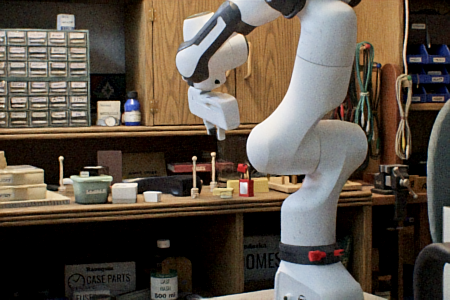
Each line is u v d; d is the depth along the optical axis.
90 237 2.616
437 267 1.249
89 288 2.225
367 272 2.279
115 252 2.646
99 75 2.630
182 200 2.110
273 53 2.509
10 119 2.448
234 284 2.182
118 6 2.640
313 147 1.598
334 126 1.638
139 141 2.648
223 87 2.459
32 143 2.533
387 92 2.593
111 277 2.340
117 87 2.651
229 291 2.221
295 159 1.592
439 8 3.003
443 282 1.342
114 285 2.343
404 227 2.660
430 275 1.251
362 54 2.835
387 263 2.716
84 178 2.026
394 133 2.560
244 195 2.180
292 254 1.619
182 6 2.404
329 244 1.631
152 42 2.386
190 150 2.708
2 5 2.518
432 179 1.369
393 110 2.562
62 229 2.585
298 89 1.568
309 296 1.575
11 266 2.536
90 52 2.616
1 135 2.246
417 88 2.742
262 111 2.506
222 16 1.736
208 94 2.054
